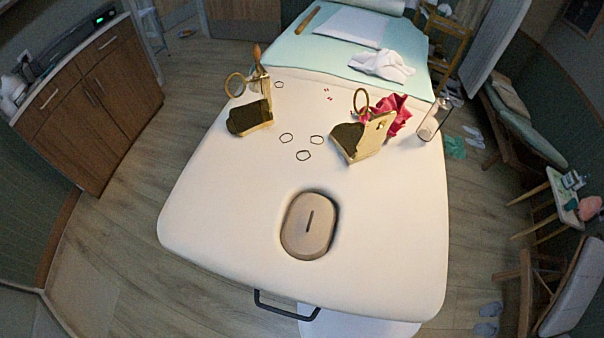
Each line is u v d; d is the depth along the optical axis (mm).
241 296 893
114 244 935
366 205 481
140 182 1149
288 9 1799
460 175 1296
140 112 1223
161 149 1281
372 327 509
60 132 639
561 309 385
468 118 1634
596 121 517
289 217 475
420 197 497
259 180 500
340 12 1111
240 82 1646
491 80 1368
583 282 345
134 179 1156
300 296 383
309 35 893
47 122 541
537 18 844
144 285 854
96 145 918
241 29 1922
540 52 1030
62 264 787
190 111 1465
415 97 697
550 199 908
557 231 779
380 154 556
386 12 1175
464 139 1482
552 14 696
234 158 527
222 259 406
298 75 724
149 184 1146
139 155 1250
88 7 624
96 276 814
